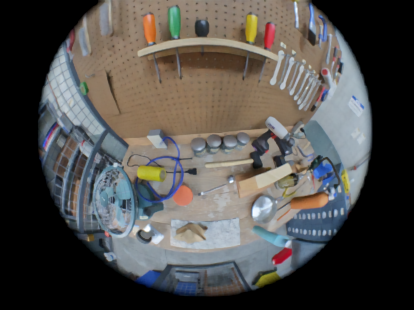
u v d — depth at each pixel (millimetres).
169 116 339
